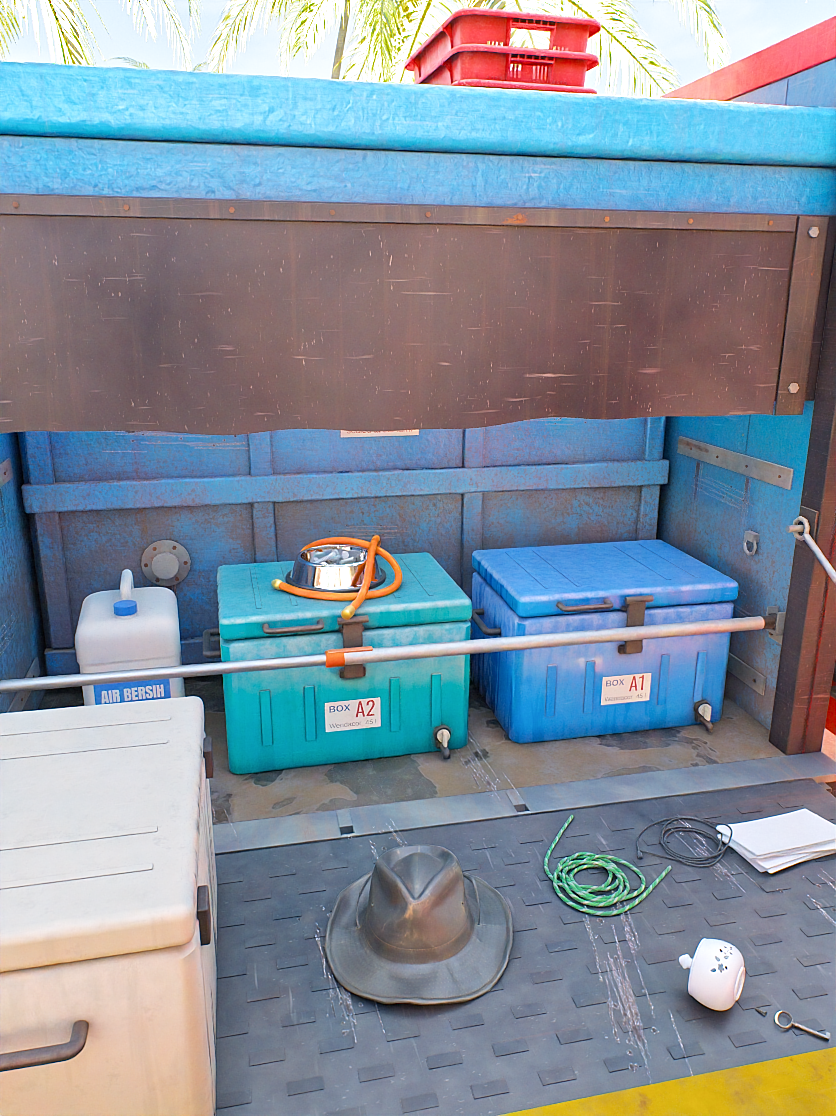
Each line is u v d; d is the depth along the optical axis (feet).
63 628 7.657
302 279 5.253
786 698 6.768
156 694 6.753
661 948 4.781
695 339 5.917
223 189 5.098
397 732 6.717
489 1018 4.311
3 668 6.564
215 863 5.492
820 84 6.141
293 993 4.463
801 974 4.599
